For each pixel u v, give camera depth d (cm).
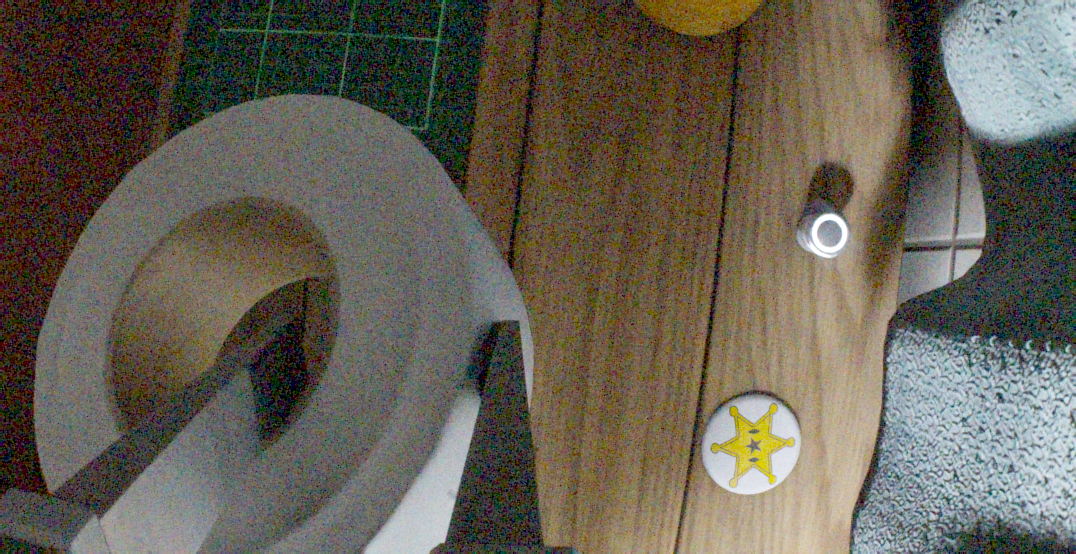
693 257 41.4
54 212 129.7
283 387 18.6
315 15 41.2
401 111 41.3
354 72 41.3
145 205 23.1
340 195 21.0
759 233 41.2
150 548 12.0
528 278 41.6
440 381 18.0
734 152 41.1
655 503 41.8
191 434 13.9
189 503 13.7
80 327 21.9
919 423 18.8
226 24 41.4
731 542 41.8
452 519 11.1
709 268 41.4
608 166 41.4
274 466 18.2
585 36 41.2
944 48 19.7
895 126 40.8
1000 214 19.5
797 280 41.3
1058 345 12.8
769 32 40.9
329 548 17.1
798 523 41.7
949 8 18.8
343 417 18.3
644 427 41.7
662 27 41.0
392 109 41.3
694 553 41.9
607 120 41.3
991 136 18.6
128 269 22.2
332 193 21.1
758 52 40.9
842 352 41.3
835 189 41.0
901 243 41.0
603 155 41.3
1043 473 13.0
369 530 17.0
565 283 41.6
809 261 41.2
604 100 41.2
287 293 42.0
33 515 9.6
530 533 10.8
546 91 41.3
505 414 14.5
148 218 22.8
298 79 41.4
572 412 41.8
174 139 23.8
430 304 18.8
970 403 16.3
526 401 15.0
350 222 20.5
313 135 22.0
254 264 25.1
